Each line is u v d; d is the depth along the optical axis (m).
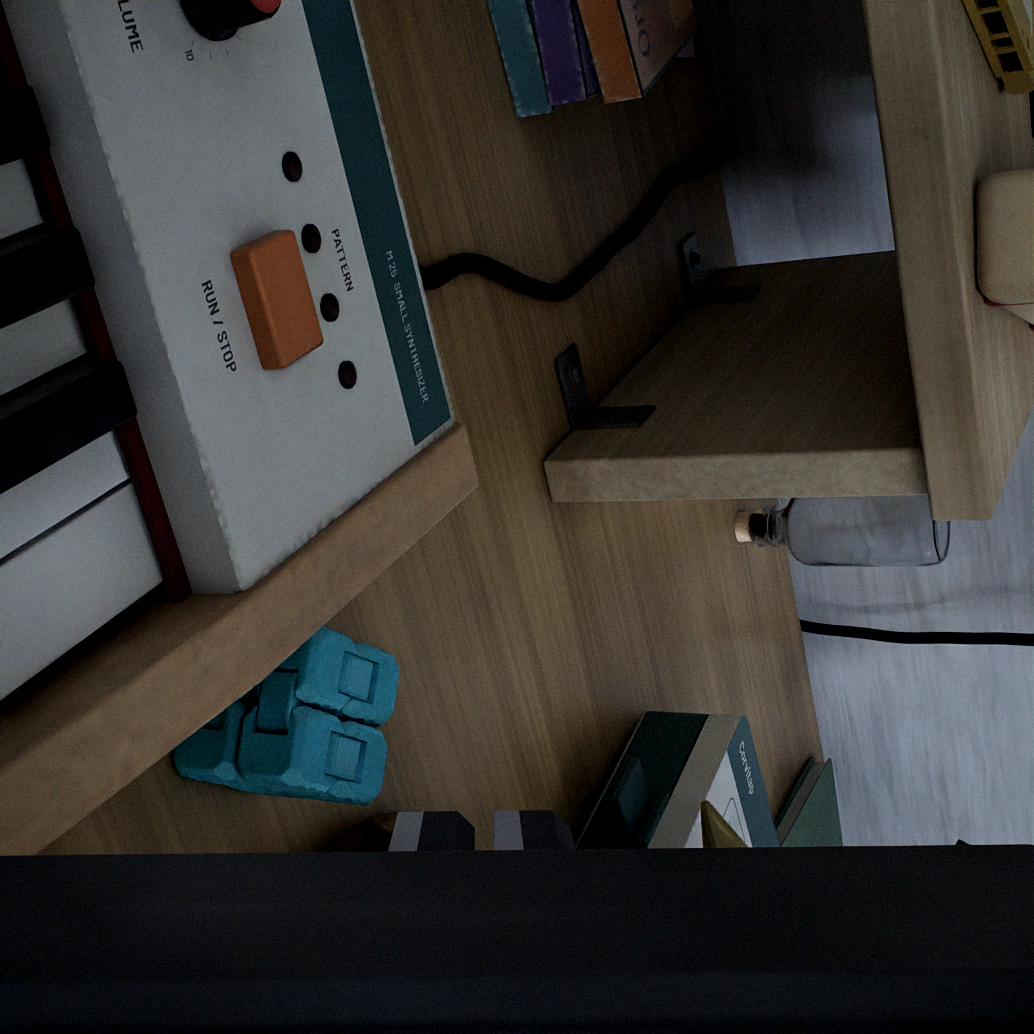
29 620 0.276
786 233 0.763
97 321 0.287
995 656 0.820
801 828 0.791
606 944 0.095
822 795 0.825
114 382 0.280
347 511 0.336
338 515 0.334
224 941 0.096
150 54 0.283
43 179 0.276
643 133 0.652
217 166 0.299
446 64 0.504
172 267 0.287
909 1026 0.089
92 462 0.291
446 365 0.501
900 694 0.858
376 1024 0.089
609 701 0.610
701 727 0.610
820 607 0.856
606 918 0.099
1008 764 0.848
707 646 0.708
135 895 0.104
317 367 0.328
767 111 0.739
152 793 0.372
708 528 0.712
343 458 0.336
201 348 0.294
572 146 0.589
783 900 0.102
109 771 0.272
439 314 0.497
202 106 0.296
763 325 0.644
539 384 0.560
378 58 0.468
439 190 0.499
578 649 0.586
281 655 0.310
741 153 0.755
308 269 0.326
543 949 0.095
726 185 0.766
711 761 0.589
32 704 0.276
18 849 0.256
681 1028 0.089
